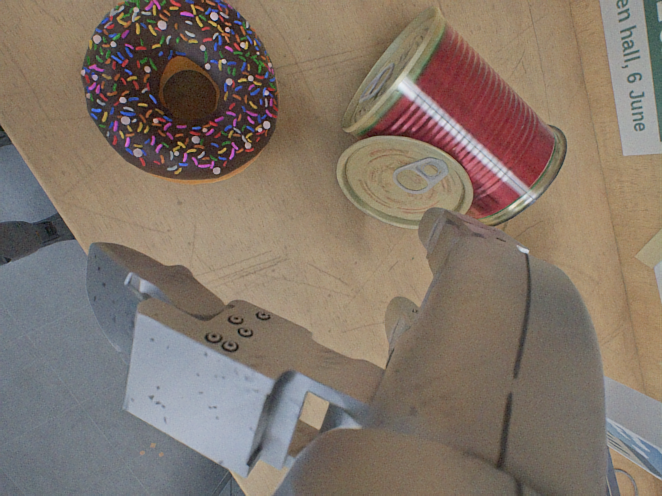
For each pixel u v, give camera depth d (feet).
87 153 0.705
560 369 0.200
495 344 0.209
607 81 1.033
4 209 2.729
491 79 0.673
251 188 0.817
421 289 1.009
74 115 0.689
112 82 0.569
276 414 0.252
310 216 0.872
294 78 0.812
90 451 3.183
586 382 0.198
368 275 0.947
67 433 3.101
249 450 0.242
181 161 0.625
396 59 0.776
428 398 0.184
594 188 1.170
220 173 0.677
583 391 0.194
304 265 0.885
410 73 0.611
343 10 0.825
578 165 1.133
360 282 0.943
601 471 0.174
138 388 0.262
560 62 1.050
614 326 1.307
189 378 0.245
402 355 0.223
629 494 1.499
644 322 1.285
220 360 0.234
